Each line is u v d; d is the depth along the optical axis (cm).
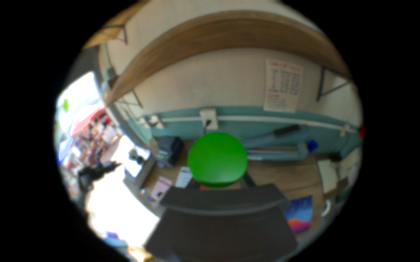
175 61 23.9
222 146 8.9
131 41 14.0
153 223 61.2
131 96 47.0
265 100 29.4
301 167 28.1
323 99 14.1
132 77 17.1
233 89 31.0
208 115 39.8
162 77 33.1
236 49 18.9
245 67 23.1
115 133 301.4
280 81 21.4
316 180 17.3
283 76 19.5
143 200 31.1
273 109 30.7
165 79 33.7
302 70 13.3
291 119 29.3
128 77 14.6
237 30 6.3
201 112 39.5
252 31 5.8
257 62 20.2
